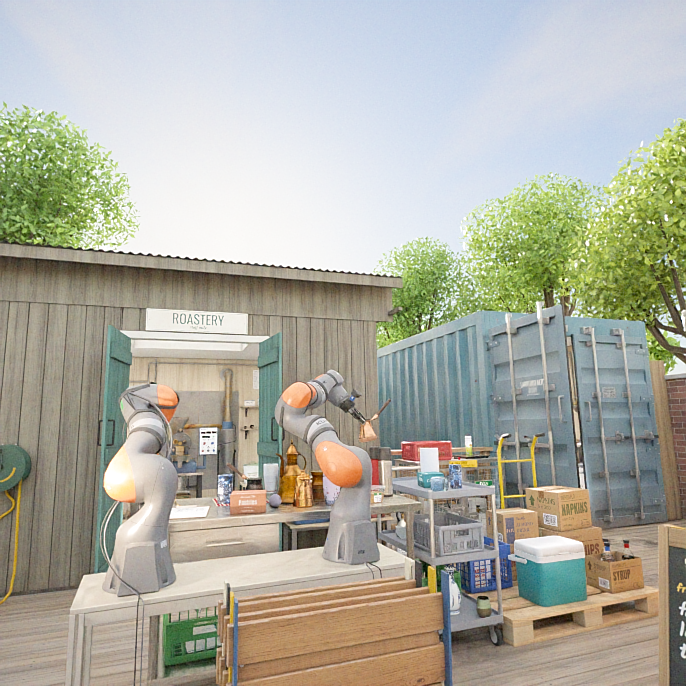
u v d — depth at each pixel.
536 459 4.672
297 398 2.230
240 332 4.623
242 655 0.818
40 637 3.001
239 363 7.659
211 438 6.762
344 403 2.593
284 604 0.958
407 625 0.919
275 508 2.369
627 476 5.875
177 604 1.589
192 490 7.150
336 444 2.045
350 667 0.875
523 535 3.518
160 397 2.055
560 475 4.321
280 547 3.888
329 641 0.868
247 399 7.614
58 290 4.168
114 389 3.822
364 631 0.891
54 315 4.137
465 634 2.924
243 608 0.932
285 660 0.849
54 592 3.833
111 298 4.297
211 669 2.072
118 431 3.935
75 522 3.957
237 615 0.806
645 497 5.883
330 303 4.976
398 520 4.458
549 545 3.051
